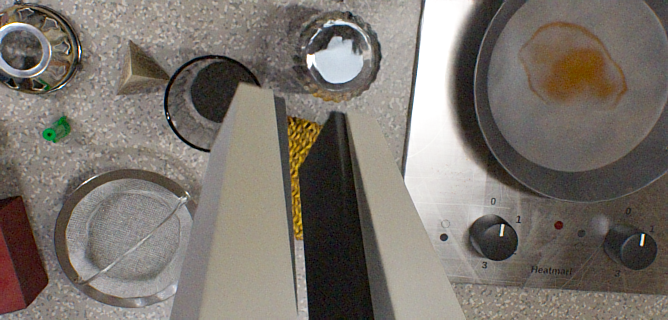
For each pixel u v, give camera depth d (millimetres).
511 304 608
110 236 551
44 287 540
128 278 547
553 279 603
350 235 77
